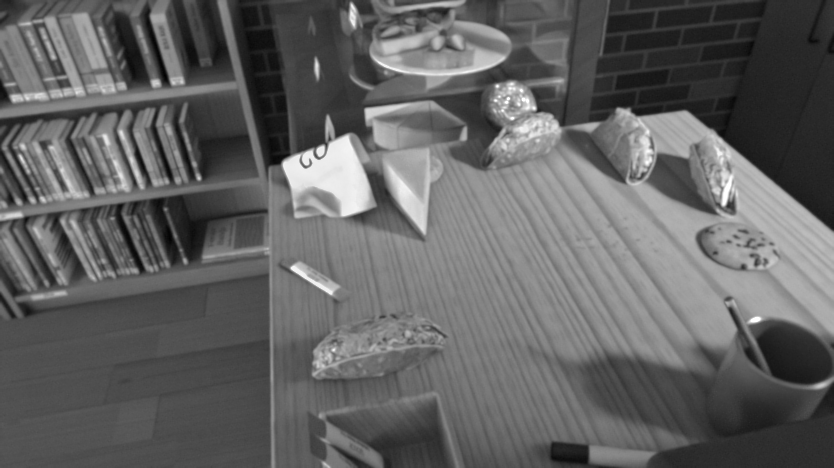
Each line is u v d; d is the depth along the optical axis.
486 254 0.709
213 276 2.043
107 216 1.831
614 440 0.512
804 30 1.944
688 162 0.850
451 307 0.643
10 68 1.506
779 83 2.087
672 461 0.307
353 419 0.471
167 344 1.844
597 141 0.885
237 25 1.638
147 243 1.900
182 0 1.724
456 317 0.632
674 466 0.305
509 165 0.849
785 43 2.032
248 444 1.561
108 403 1.678
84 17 1.458
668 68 2.205
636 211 0.764
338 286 0.665
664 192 0.795
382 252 0.719
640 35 2.096
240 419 1.622
